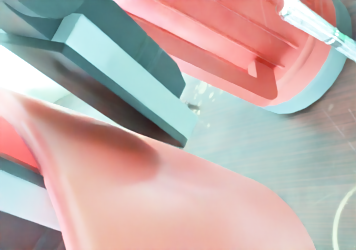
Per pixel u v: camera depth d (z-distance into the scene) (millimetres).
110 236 63
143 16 309
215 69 302
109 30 74
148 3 301
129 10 303
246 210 106
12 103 76
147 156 90
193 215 84
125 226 66
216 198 98
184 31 324
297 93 397
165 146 109
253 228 102
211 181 104
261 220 109
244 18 331
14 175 62
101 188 68
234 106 507
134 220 69
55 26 66
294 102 406
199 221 84
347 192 358
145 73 76
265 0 336
